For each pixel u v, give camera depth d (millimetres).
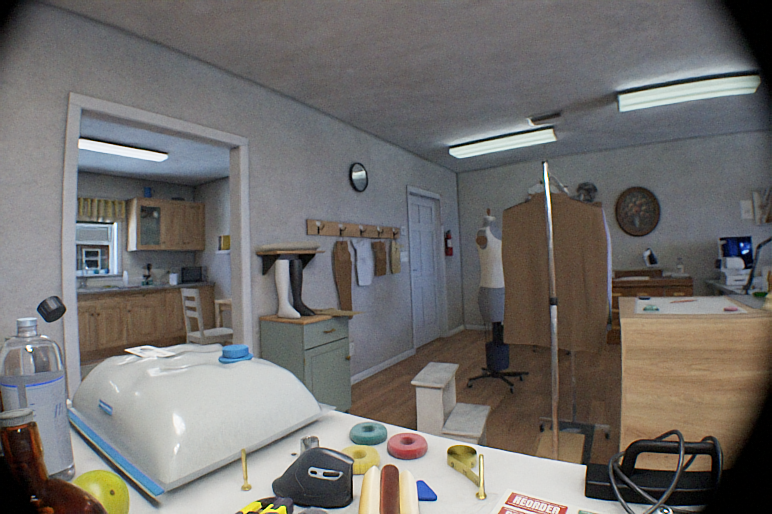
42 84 1627
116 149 3870
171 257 5918
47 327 1618
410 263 4621
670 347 1347
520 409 2737
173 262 5941
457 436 1963
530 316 1777
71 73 1744
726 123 3690
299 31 2162
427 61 2578
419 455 515
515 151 4964
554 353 1613
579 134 4257
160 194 5823
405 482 394
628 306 1746
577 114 3616
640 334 1413
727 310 1357
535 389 3129
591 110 3503
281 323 2539
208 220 6037
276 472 488
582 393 2935
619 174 4782
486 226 3331
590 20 2058
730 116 3463
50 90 1661
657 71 2642
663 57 2422
